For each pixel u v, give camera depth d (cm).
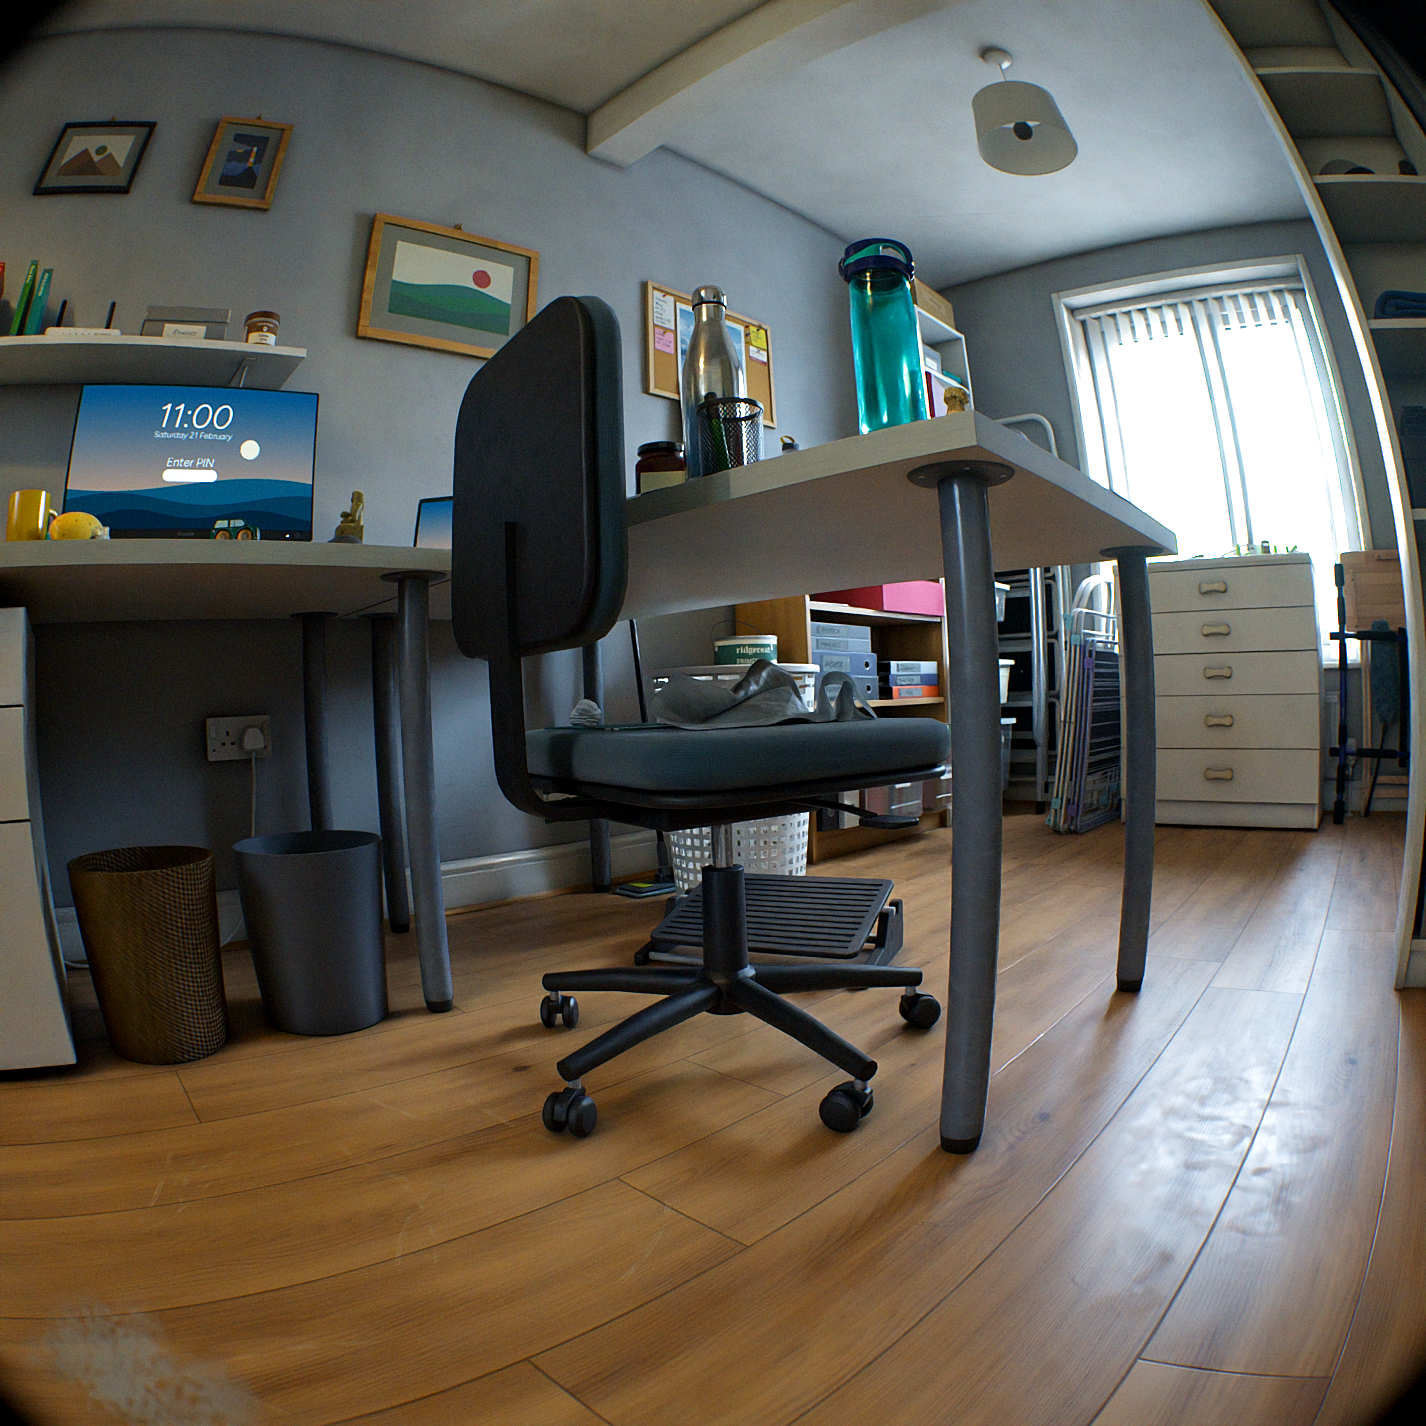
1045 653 321.6
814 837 246.8
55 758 131.5
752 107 220.3
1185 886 180.8
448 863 197.6
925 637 303.9
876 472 78.8
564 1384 46.1
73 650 134.3
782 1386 45.8
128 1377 32.9
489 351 201.5
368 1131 86.0
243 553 102.6
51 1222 49.6
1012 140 192.0
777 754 86.2
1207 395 287.8
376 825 185.4
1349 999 94.5
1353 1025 85.6
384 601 156.1
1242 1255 48.4
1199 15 123.6
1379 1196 46.7
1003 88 167.6
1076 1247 57.9
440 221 189.6
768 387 278.0
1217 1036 95.8
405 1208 70.1
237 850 120.8
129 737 144.1
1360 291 103.3
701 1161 82.5
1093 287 301.9
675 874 199.3
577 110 217.3
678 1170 80.6
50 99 96.5
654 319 241.5
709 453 94.5
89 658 137.1
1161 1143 72.3
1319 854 191.0
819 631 251.5
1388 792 226.4
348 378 176.6
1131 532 104.1
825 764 90.2
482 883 202.9
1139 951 118.5
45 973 82.5
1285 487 265.4
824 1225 68.4
